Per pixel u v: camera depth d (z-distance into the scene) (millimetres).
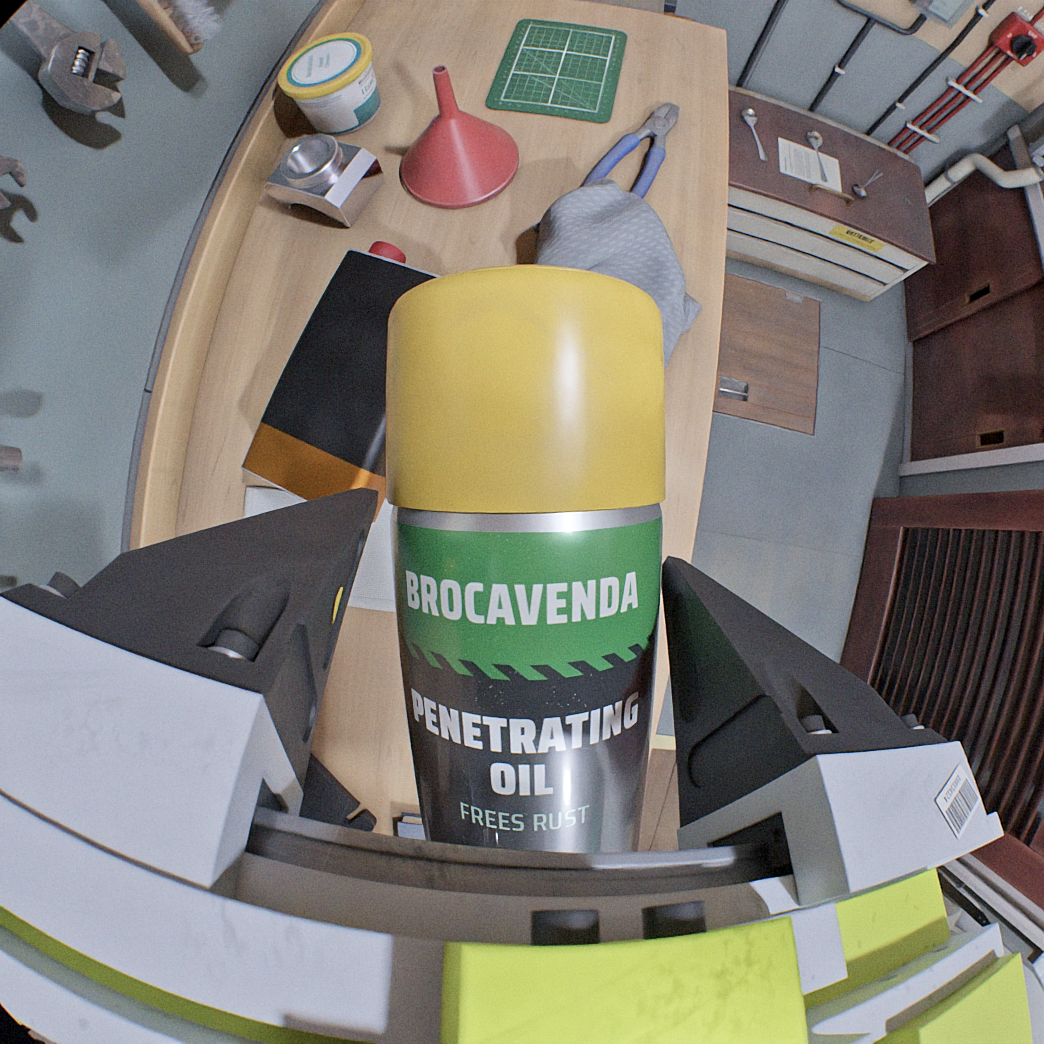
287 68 317
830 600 1291
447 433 86
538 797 93
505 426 83
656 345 97
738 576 1287
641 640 100
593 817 97
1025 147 631
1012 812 546
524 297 80
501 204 400
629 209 324
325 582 67
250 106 325
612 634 93
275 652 50
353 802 390
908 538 1096
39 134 136
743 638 87
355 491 100
